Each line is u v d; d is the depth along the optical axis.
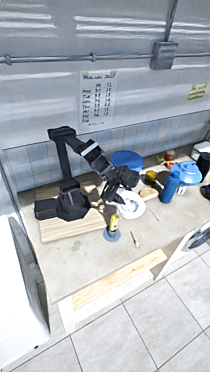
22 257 1.201
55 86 0.893
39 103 0.908
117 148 1.334
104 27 0.834
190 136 1.662
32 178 1.155
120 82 1.036
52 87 0.890
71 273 0.859
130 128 1.272
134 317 1.534
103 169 0.643
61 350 1.359
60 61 0.838
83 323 1.480
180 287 1.724
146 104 1.218
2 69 0.760
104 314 1.532
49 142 1.054
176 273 1.810
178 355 1.390
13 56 0.750
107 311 1.548
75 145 0.703
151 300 1.630
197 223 1.112
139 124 1.287
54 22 0.743
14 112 0.881
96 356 1.351
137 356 1.368
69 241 0.968
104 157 0.625
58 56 0.800
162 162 1.477
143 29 0.917
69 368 1.297
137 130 1.314
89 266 0.887
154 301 1.627
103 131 1.182
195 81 1.291
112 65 0.957
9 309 0.788
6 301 0.807
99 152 0.679
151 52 1.010
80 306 1.183
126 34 0.895
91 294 1.234
